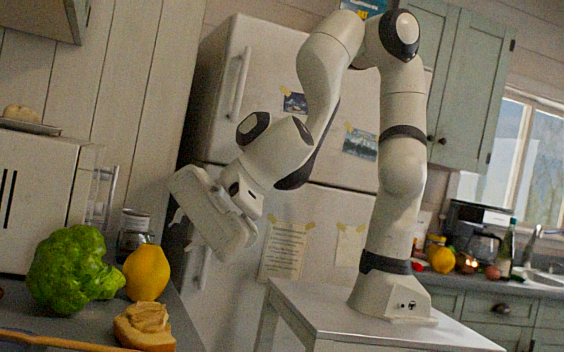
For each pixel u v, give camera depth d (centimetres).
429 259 216.8
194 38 146.1
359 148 163.4
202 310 149.8
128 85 140.8
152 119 144.0
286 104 152.9
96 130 139.0
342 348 95.2
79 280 75.7
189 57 146.1
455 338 107.0
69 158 90.5
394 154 107.5
